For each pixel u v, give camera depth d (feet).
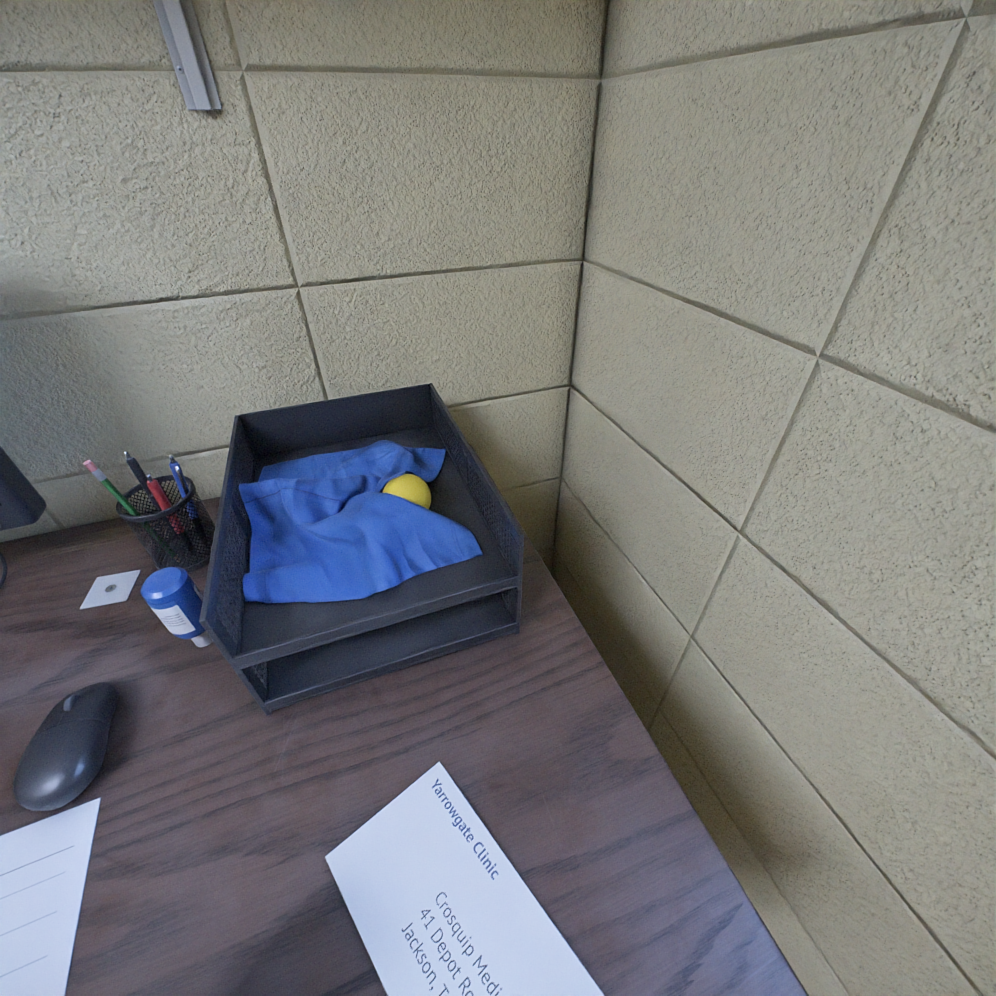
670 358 1.775
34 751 1.183
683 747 2.336
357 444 2.079
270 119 1.509
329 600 1.374
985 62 0.795
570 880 1.065
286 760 1.279
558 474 3.008
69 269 1.553
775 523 1.482
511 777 1.242
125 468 2.017
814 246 1.163
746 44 1.199
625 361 2.058
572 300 2.298
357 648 1.527
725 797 2.083
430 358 2.218
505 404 2.532
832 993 1.692
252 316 1.841
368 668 1.425
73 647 1.566
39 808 1.126
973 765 1.077
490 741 1.318
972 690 1.047
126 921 1.005
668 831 1.139
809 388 1.267
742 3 1.181
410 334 2.114
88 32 1.259
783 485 1.420
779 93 1.151
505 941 0.974
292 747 1.307
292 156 1.587
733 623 1.777
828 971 1.689
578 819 1.163
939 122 0.876
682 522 1.936
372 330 2.043
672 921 1.004
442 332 2.162
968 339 0.915
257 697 1.308
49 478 1.928
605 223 1.961
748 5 1.168
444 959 0.952
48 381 1.722
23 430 1.788
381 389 2.225
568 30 1.642
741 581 1.686
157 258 1.622
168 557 1.893
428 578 1.447
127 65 1.323
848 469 1.214
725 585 1.772
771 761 1.744
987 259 0.859
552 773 1.249
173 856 1.102
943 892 1.209
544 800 1.198
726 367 1.526
